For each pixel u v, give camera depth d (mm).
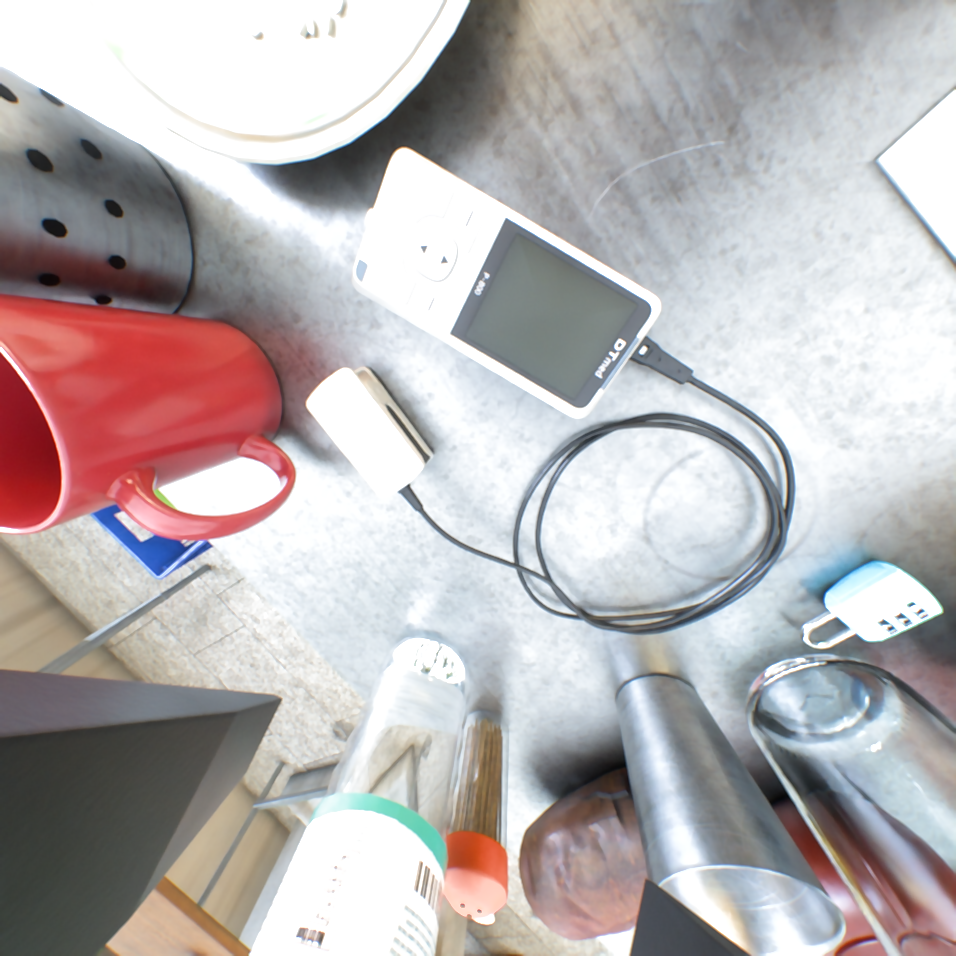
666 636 195
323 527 211
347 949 103
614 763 235
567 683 219
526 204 140
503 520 188
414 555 206
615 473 169
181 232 161
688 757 159
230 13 129
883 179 120
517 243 119
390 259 128
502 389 165
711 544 173
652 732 176
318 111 127
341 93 125
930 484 148
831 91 115
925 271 126
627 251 139
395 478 161
